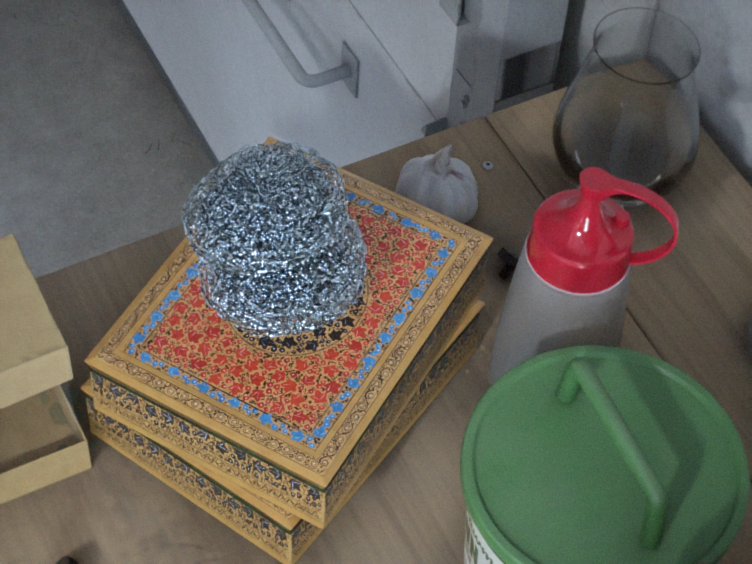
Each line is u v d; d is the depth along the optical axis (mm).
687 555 741
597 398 747
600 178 794
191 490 870
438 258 867
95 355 821
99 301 960
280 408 806
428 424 919
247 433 797
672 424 784
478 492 755
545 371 800
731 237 1011
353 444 798
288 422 801
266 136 1875
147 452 872
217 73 1969
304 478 790
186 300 843
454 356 918
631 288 983
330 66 1594
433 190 972
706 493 761
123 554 861
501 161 1040
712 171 1043
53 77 2250
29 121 2198
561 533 745
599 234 812
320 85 1530
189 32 2020
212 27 1919
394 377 822
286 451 791
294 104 1739
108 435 890
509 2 1103
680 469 769
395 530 877
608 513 753
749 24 1008
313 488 793
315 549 868
